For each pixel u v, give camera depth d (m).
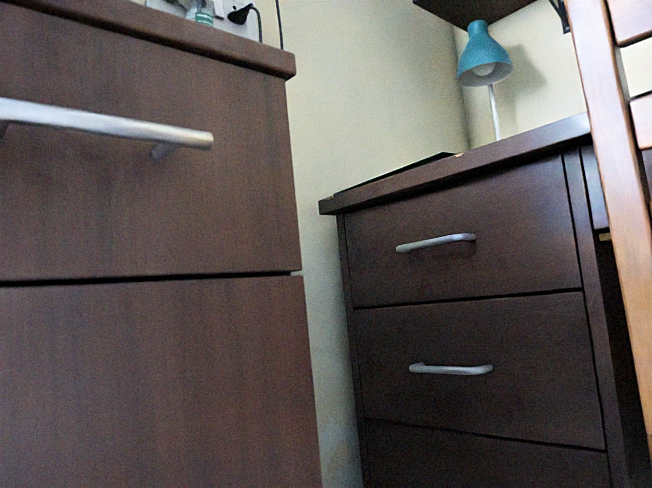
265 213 0.404
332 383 0.872
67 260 0.300
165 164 0.352
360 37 1.071
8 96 0.291
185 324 0.344
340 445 0.863
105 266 0.314
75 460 0.286
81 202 0.310
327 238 0.916
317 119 0.946
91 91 0.325
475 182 0.659
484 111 1.276
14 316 0.277
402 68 1.157
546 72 1.154
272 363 0.387
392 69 1.130
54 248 0.296
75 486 0.284
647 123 0.418
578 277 0.560
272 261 0.401
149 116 0.349
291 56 0.442
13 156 0.288
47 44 0.310
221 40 0.393
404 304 0.921
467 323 0.668
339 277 0.922
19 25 0.301
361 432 0.815
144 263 0.331
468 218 0.667
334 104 0.984
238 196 0.389
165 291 0.338
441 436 0.698
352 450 0.878
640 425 0.564
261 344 0.383
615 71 0.426
